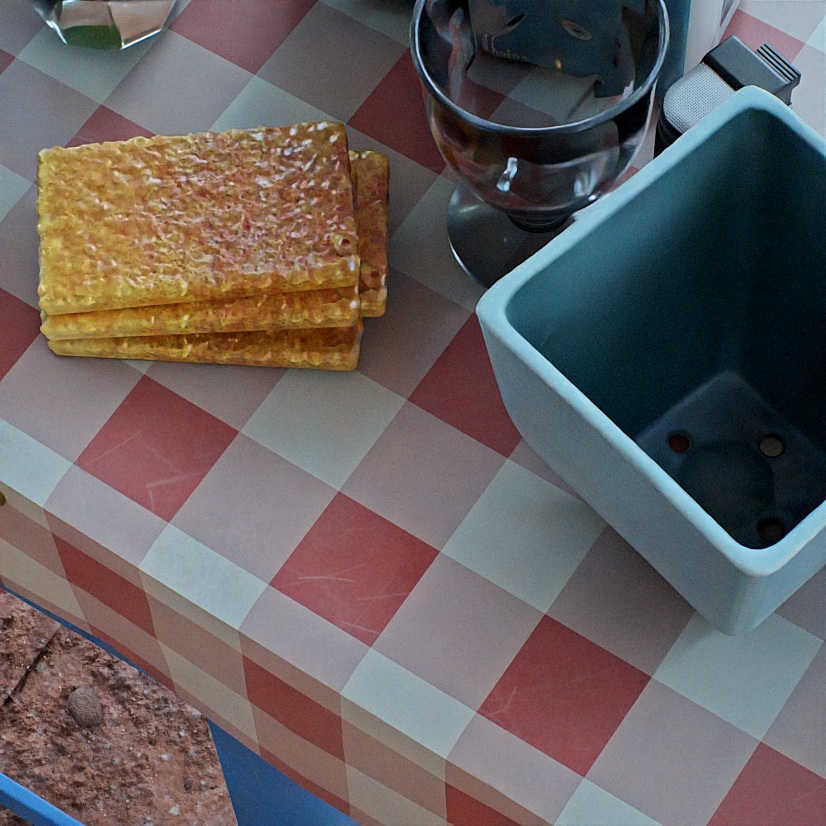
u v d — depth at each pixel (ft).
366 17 2.188
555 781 1.854
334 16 2.190
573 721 1.876
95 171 2.006
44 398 2.021
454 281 2.059
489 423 1.997
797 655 1.894
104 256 1.966
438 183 2.104
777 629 1.905
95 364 2.034
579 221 1.739
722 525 1.932
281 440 1.996
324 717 1.963
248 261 1.960
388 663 1.903
